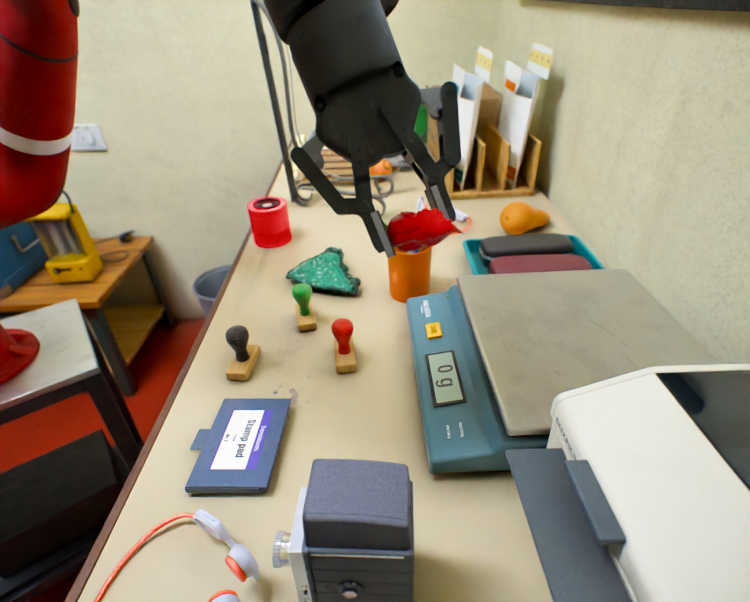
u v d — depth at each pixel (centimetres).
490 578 40.7
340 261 81.7
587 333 57.0
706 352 53.6
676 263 68.6
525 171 114.9
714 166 60.9
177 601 40.2
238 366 61.8
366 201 34.7
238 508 46.8
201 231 191.2
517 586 40.2
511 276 68.6
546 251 80.9
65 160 79.3
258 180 180.1
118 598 40.7
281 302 77.3
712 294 61.9
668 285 70.6
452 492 47.4
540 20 117.6
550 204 107.7
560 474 37.3
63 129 73.2
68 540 106.8
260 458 49.7
